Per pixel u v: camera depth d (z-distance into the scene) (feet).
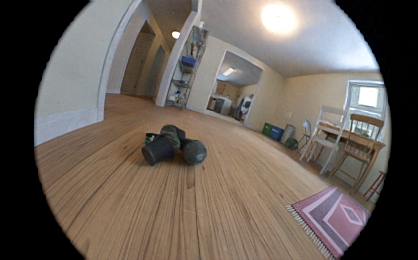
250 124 10.574
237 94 22.904
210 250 0.398
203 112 9.253
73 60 0.398
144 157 1.006
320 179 2.086
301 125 6.959
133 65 7.025
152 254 0.270
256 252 0.397
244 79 15.805
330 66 3.674
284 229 0.590
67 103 0.532
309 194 1.226
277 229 0.597
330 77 4.264
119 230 0.298
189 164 1.308
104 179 0.539
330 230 0.422
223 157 1.859
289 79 8.806
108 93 4.344
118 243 0.227
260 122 10.731
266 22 3.653
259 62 8.526
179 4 3.510
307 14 1.731
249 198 0.987
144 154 0.981
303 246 0.369
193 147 1.193
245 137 4.589
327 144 2.722
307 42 3.388
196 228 0.537
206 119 6.005
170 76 5.037
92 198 0.346
